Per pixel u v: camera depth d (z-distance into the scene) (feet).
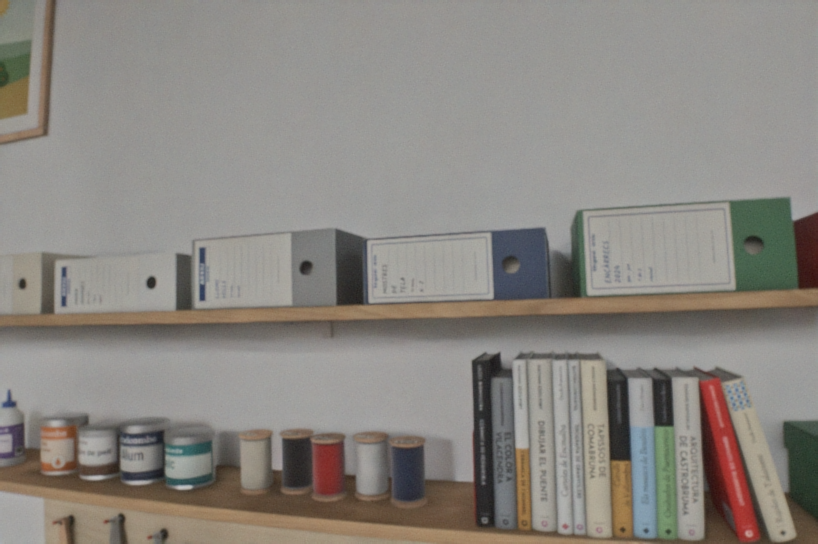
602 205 3.080
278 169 3.674
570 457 2.379
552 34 3.219
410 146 3.423
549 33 3.225
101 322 3.072
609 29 3.128
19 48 4.420
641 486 2.279
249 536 3.461
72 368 4.071
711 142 2.938
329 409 3.460
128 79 4.099
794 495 2.536
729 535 2.227
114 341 3.971
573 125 3.153
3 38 4.489
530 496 2.416
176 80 3.967
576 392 2.382
